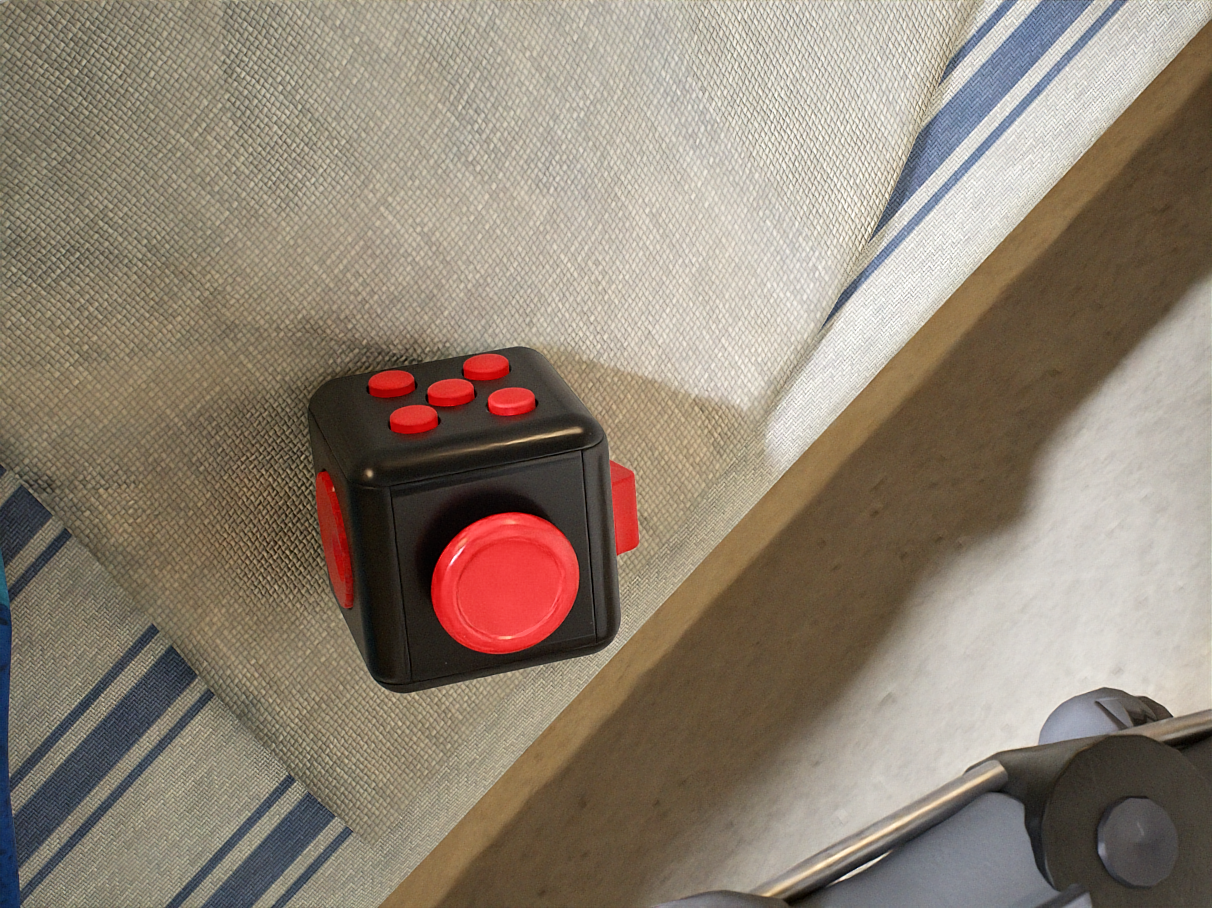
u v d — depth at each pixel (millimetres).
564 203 317
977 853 156
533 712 346
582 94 312
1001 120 333
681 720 498
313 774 337
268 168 304
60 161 296
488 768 348
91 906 336
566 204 317
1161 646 410
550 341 323
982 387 494
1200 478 429
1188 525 424
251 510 320
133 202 300
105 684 324
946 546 470
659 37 313
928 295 340
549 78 310
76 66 292
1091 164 515
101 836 333
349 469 290
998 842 156
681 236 324
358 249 311
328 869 345
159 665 326
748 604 506
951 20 323
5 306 300
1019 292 505
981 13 326
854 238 329
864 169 326
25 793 327
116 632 322
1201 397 442
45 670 321
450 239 314
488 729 344
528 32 307
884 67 322
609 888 480
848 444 516
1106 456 451
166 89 297
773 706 478
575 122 314
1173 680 403
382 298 315
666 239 323
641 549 337
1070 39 331
